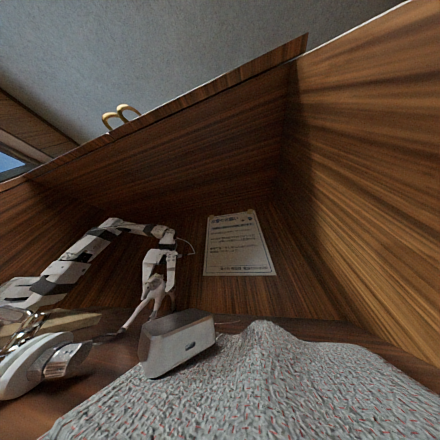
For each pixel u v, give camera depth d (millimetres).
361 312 157
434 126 63
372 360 87
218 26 604
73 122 955
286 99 181
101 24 593
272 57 147
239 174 310
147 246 465
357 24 607
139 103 861
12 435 57
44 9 557
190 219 499
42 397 76
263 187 357
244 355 91
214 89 171
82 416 56
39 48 650
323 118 128
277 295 241
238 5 558
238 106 187
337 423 52
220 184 342
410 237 86
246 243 341
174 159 267
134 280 374
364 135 96
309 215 214
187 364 89
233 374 77
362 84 88
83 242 248
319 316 205
